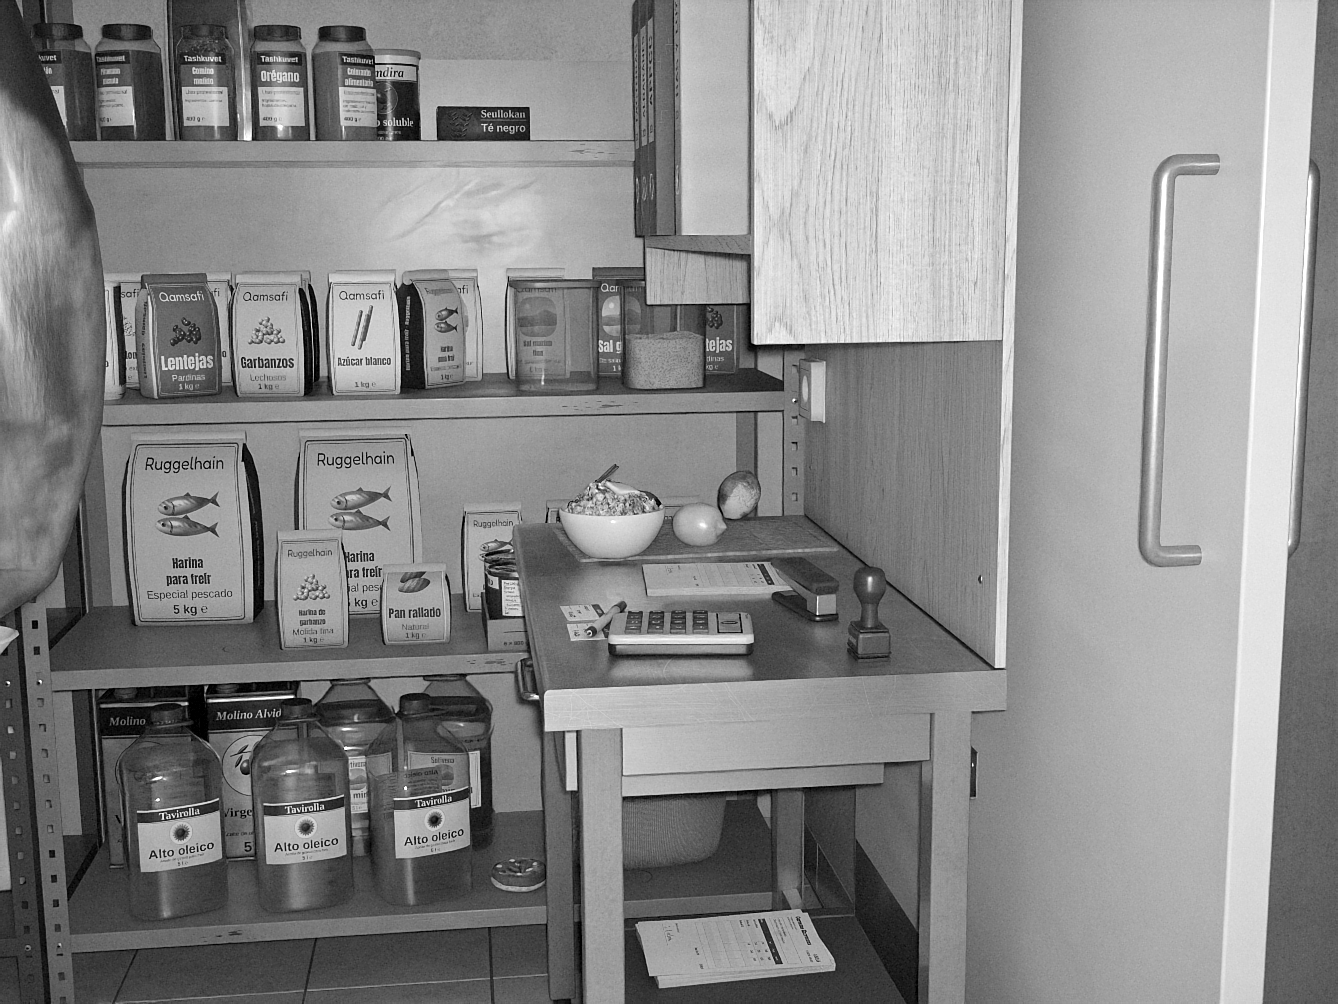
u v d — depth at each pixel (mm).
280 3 2758
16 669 2437
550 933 2452
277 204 2811
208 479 2693
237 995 2619
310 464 2726
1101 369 1457
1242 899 1247
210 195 2794
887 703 1576
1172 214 1222
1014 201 1512
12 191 1323
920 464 1823
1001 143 1501
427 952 2767
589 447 2951
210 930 2544
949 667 1596
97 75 2404
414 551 2766
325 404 2435
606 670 1595
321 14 2770
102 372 1414
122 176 2770
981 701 1588
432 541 2942
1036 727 1653
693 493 2990
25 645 2433
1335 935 1397
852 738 1612
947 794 1627
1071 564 1544
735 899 2651
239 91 2615
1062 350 1551
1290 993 1401
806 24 1460
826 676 1567
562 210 2876
